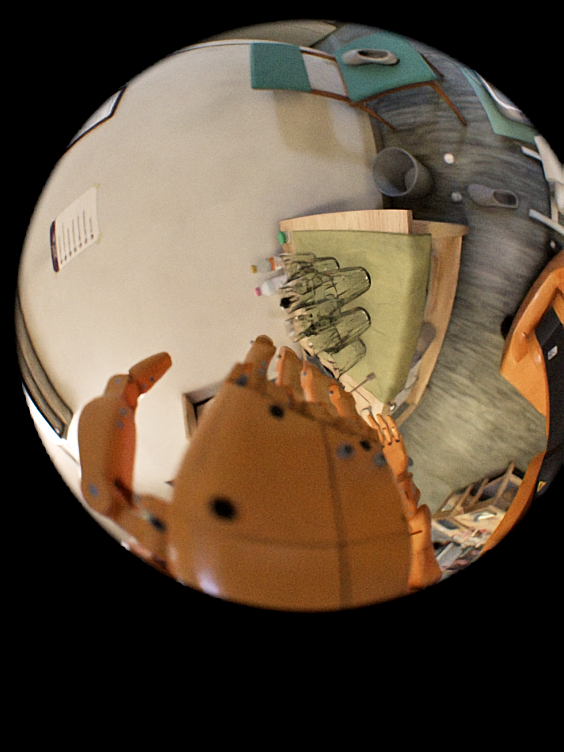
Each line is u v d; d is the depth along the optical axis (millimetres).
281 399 62
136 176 277
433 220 744
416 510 184
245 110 353
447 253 611
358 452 54
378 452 59
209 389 702
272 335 793
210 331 631
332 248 440
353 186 735
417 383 993
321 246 474
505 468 424
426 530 131
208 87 206
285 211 625
